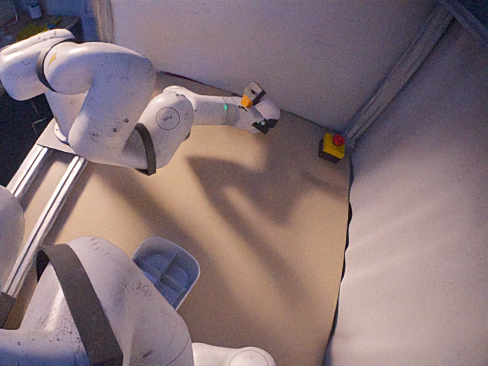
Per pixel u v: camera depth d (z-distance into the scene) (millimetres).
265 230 696
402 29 395
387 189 562
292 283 649
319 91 717
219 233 693
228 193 731
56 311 172
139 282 232
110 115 352
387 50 476
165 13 678
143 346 240
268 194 732
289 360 586
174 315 276
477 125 256
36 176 749
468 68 250
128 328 195
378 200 593
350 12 446
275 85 771
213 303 635
